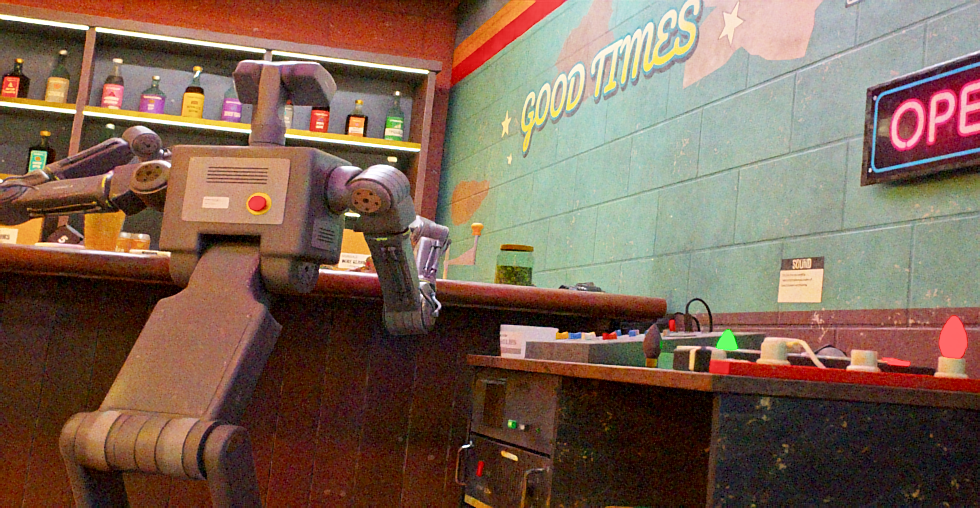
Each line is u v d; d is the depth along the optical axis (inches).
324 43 205.72
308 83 90.62
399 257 88.85
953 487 59.10
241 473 77.91
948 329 61.61
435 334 115.36
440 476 114.04
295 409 111.33
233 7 202.50
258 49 191.77
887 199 81.52
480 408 94.06
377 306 114.25
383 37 208.42
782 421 57.24
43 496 105.26
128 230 193.90
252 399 110.47
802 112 93.82
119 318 108.33
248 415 110.23
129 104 196.04
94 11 196.80
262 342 82.84
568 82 148.83
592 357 79.57
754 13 103.91
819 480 57.38
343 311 113.39
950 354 61.39
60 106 183.19
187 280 87.91
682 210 112.13
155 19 199.08
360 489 112.05
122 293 108.62
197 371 80.31
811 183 91.06
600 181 133.58
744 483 56.42
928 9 80.28
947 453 59.22
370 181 85.77
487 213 175.97
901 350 77.80
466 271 182.69
